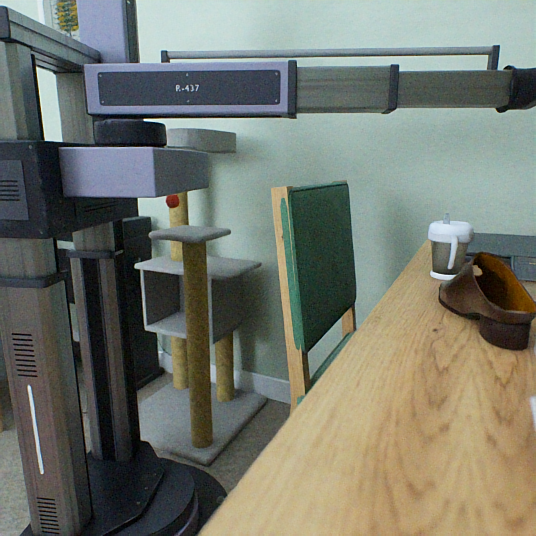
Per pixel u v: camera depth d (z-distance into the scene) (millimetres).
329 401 415
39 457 897
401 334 578
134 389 1199
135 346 1830
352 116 1419
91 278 1066
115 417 1156
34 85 771
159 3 1641
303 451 343
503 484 308
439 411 399
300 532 267
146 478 1125
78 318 1101
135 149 754
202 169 1043
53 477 905
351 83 790
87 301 1083
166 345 2012
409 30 1292
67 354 881
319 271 954
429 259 1032
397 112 1356
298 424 378
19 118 745
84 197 861
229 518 278
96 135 835
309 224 912
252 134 1590
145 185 768
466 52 791
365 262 1507
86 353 1120
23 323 825
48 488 914
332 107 803
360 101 796
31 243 794
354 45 1369
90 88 820
